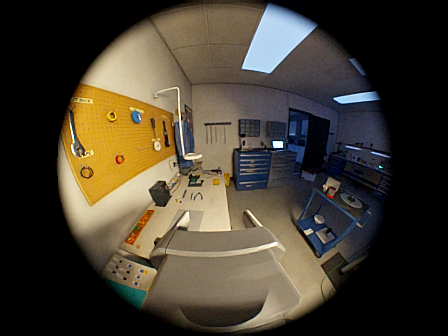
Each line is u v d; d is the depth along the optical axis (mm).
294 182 2250
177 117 1214
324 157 2450
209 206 667
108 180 288
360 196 1089
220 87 1744
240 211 1492
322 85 1068
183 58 833
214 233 67
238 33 499
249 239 60
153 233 400
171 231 63
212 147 2244
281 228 1075
